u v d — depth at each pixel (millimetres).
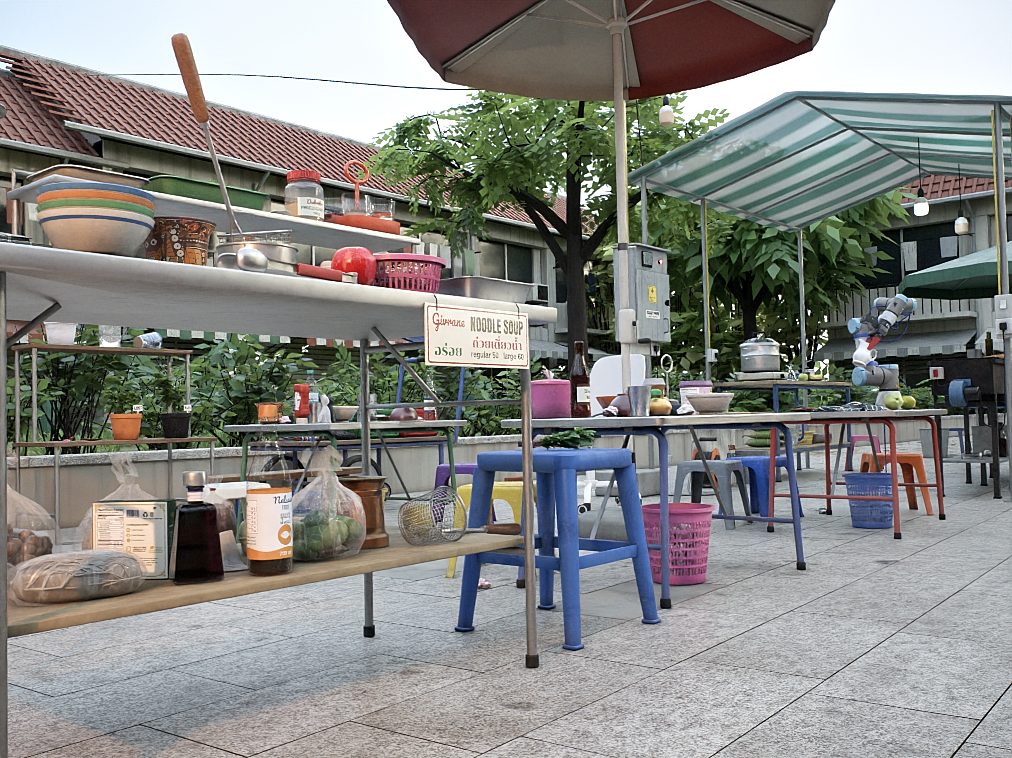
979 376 5578
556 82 5142
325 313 1812
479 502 2403
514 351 1964
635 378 5581
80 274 1289
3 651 1226
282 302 1631
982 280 11653
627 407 2903
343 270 1721
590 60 5014
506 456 2347
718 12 4574
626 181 6331
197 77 1664
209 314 1785
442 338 1804
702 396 3056
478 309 1885
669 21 4684
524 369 2058
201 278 1426
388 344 2108
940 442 5744
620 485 2445
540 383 2948
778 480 7207
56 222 1351
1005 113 5512
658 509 2968
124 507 1617
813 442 8144
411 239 2334
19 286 1380
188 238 1516
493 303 1928
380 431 4553
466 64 4924
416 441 5770
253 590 1548
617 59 4256
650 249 6300
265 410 1647
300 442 5227
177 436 4855
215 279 1444
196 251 1527
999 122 5396
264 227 2109
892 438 3964
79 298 1523
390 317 1908
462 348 1845
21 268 1230
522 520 3003
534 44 4833
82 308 1652
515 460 2329
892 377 4555
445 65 4893
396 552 1877
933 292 11804
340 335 2283
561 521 2232
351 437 5520
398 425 3977
